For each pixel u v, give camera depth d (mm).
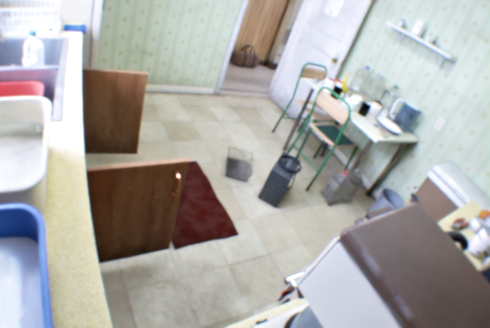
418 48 2147
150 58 2717
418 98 2222
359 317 272
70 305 417
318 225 2146
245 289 1548
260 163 2547
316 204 2339
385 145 2572
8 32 1142
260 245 1832
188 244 1665
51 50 1259
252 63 4455
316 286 329
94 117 1676
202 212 1894
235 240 1804
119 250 1291
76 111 833
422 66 2144
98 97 1599
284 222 2064
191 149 2399
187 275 1509
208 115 2930
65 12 1451
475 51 1715
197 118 2818
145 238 1323
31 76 966
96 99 1603
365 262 267
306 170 2693
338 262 298
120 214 1130
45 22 1247
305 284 346
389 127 2113
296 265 1786
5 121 598
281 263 1765
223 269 1610
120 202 1084
